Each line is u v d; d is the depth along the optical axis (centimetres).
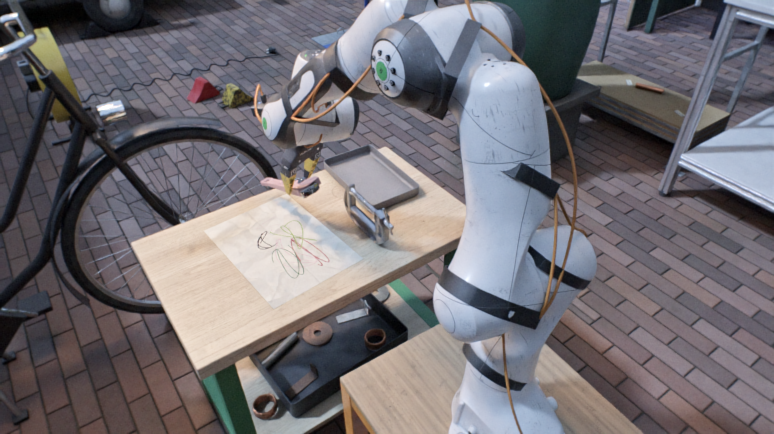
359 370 104.9
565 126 259.6
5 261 216.6
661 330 188.1
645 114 266.9
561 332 187.6
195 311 113.8
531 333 79.5
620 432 94.7
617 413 97.5
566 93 244.4
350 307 175.0
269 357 157.0
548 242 74.9
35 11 450.1
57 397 168.7
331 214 138.9
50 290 204.0
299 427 143.1
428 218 137.4
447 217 137.7
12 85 341.1
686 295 200.6
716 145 237.5
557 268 71.9
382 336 164.4
